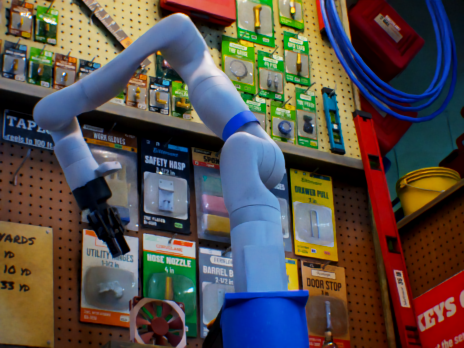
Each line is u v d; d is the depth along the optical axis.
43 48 2.757
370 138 3.139
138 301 2.259
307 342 1.766
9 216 2.525
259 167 1.917
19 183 2.580
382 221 2.971
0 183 2.554
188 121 2.835
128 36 2.967
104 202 2.296
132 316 2.248
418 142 5.418
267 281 1.796
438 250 2.895
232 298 1.751
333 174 3.092
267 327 1.729
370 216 3.111
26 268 2.483
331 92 3.197
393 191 5.879
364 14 3.892
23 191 2.575
